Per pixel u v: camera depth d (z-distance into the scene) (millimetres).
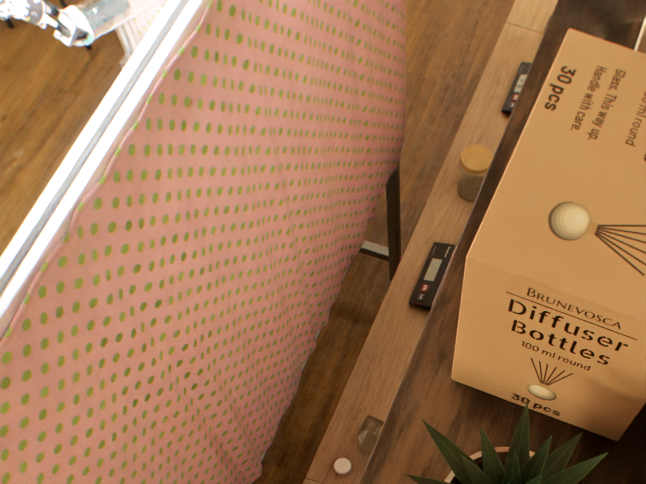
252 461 1663
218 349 1313
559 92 470
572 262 428
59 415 907
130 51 2102
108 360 985
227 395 1416
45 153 2906
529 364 508
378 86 1708
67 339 880
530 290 430
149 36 917
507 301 449
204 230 1126
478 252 425
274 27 1129
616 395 503
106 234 891
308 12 1227
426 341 584
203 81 981
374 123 1780
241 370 1445
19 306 795
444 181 1893
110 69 3069
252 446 1655
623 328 430
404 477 545
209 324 1243
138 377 1073
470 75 3200
